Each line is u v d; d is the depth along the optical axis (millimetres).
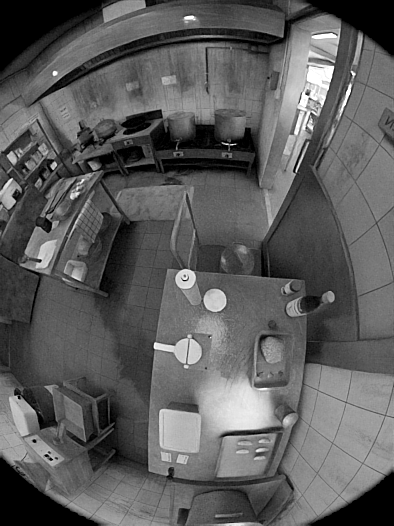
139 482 405
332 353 419
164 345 557
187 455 364
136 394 1097
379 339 233
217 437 411
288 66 498
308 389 528
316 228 668
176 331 604
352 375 310
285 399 465
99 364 1195
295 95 754
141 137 1572
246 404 474
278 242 1207
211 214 1804
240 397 488
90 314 1394
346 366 324
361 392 232
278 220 1185
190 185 2007
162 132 1876
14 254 1106
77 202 936
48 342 1233
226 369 539
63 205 881
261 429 414
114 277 1548
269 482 220
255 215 1787
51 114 1114
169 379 527
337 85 210
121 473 454
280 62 570
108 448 752
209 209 1834
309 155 633
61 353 1199
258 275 1349
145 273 1556
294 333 577
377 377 200
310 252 724
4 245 921
